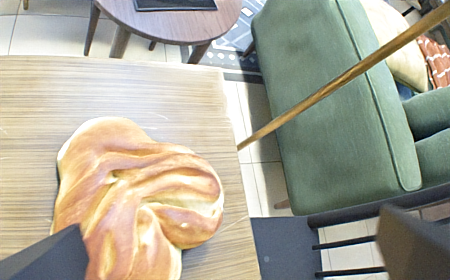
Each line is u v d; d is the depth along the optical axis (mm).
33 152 219
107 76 271
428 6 2953
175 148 248
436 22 386
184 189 224
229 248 270
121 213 191
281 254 618
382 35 968
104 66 273
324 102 883
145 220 198
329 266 1225
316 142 909
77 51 1030
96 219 185
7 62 228
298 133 978
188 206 231
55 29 1013
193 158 247
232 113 1258
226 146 306
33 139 222
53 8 1033
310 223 669
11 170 205
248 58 1402
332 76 853
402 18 1119
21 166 210
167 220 207
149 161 216
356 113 778
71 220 181
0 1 923
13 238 189
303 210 965
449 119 679
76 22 1064
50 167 222
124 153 213
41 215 206
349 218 588
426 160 718
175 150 247
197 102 307
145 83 287
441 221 439
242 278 265
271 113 1129
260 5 1592
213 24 661
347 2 830
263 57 1152
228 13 696
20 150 214
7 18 926
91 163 198
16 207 198
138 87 282
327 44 860
